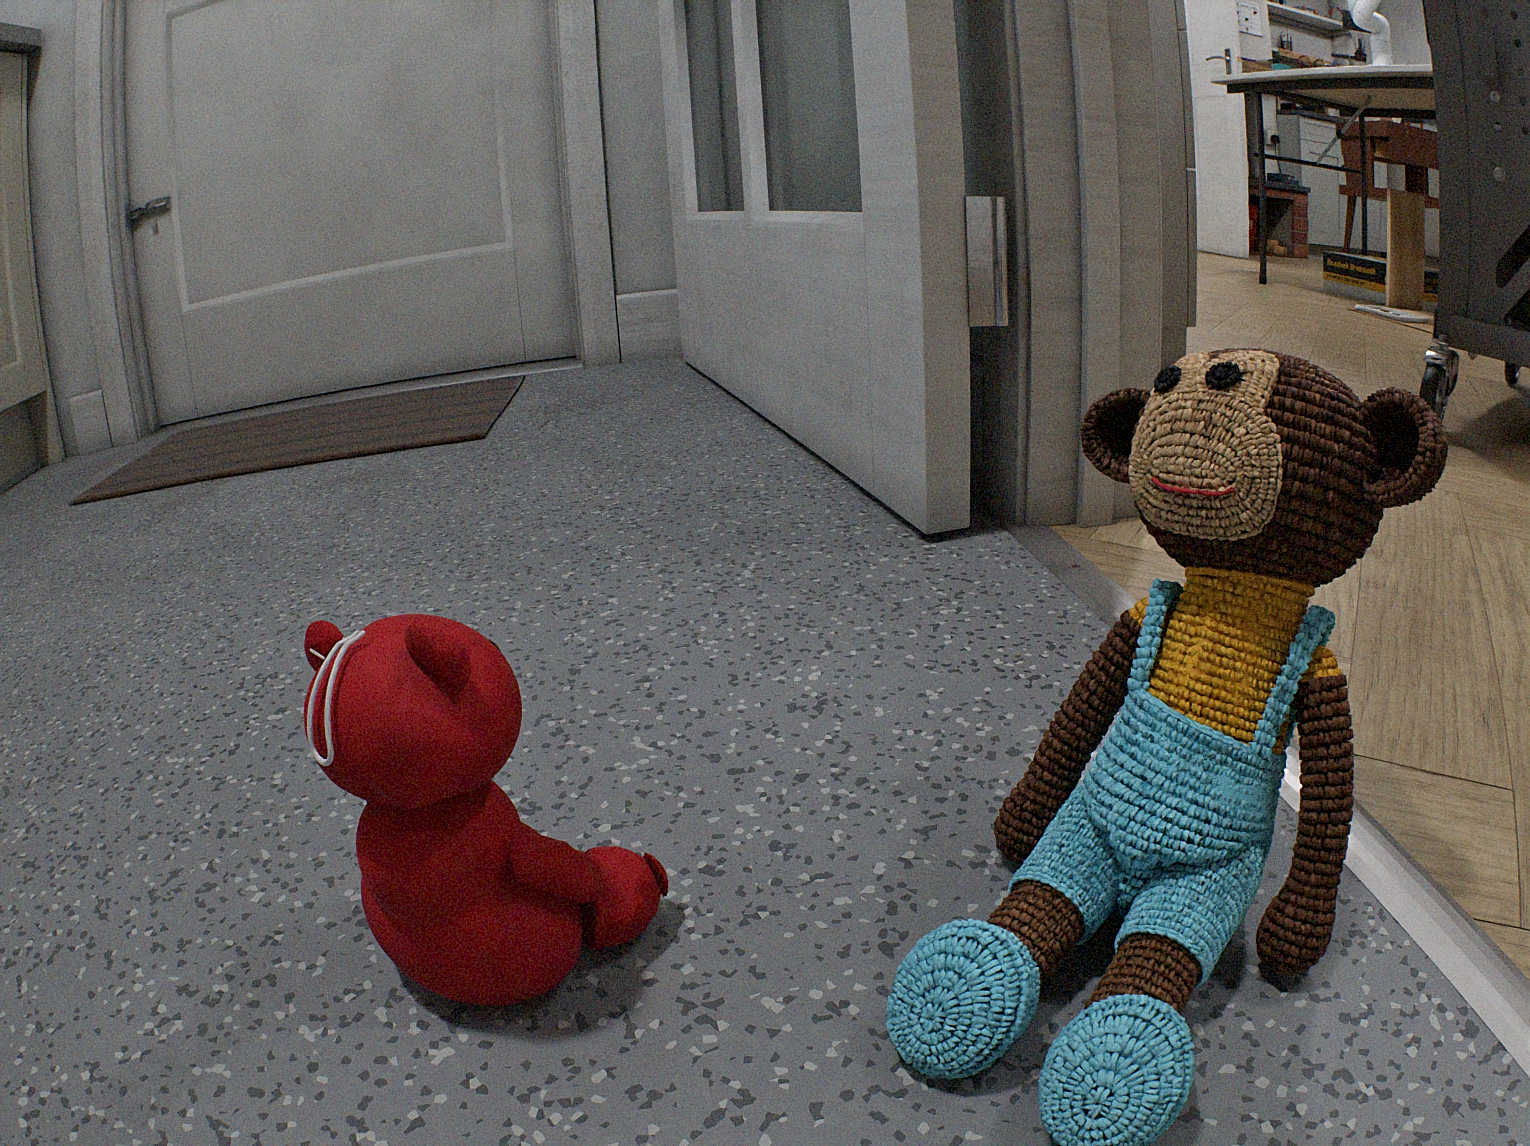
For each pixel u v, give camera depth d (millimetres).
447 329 1607
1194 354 324
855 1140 261
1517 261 1257
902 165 642
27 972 300
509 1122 270
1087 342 689
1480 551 645
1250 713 305
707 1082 289
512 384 1462
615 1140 265
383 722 270
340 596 711
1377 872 333
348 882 390
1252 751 301
